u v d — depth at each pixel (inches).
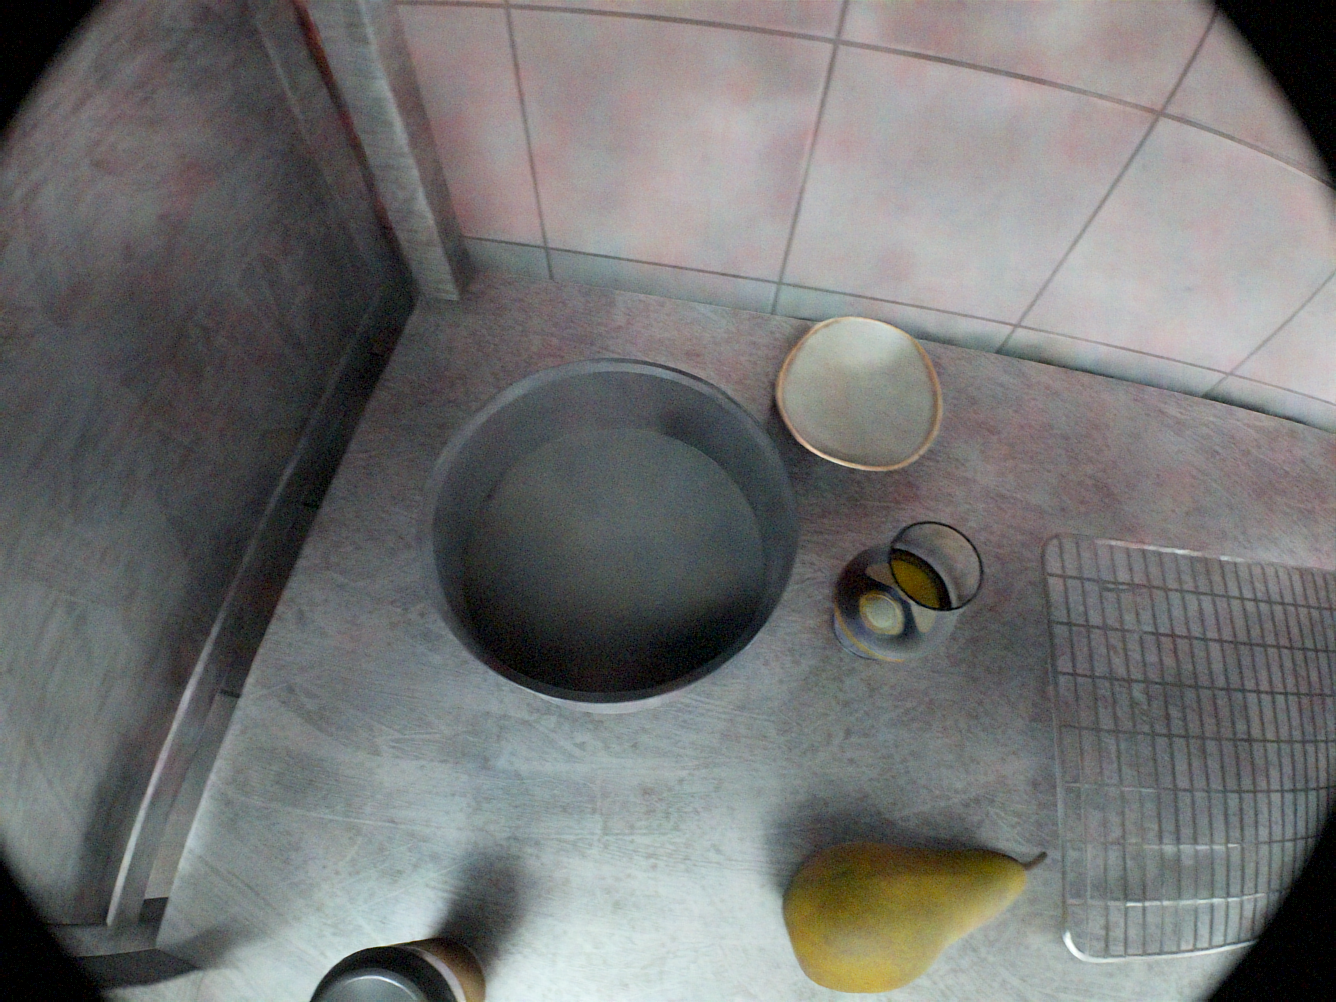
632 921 13.03
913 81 14.29
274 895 13.00
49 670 10.84
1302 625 15.86
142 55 10.13
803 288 20.94
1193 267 16.68
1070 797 14.09
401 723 14.76
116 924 12.63
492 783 14.22
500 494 17.33
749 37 14.21
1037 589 16.38
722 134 16.64
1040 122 14.38
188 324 13.13
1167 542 16.99
